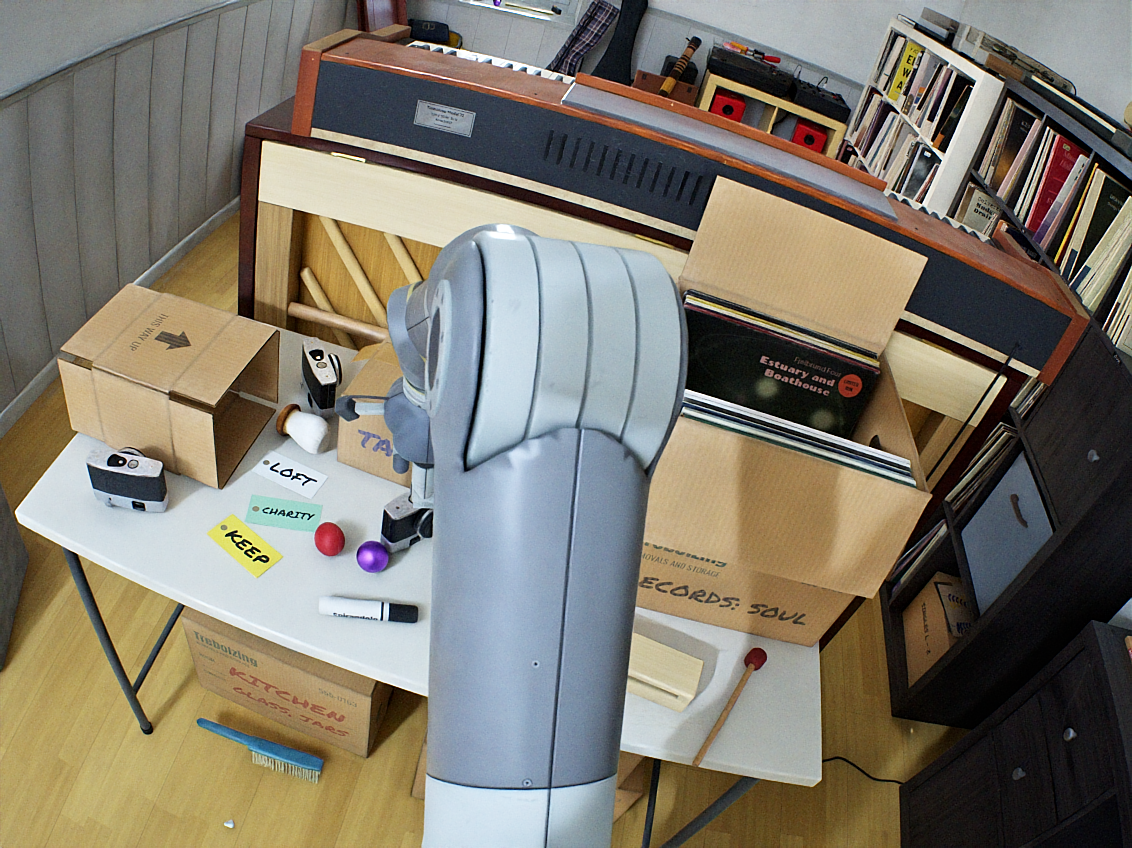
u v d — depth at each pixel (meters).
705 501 0.874
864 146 3.327
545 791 0.303
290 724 1.469
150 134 2.116
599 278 0.298
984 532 1.773
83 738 1.280
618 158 1.046
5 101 1.338
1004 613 1.555
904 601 2.121
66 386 0.930
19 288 1.703
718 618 1.038
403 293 0.684
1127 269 1.346
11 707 1.251
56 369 2.007
